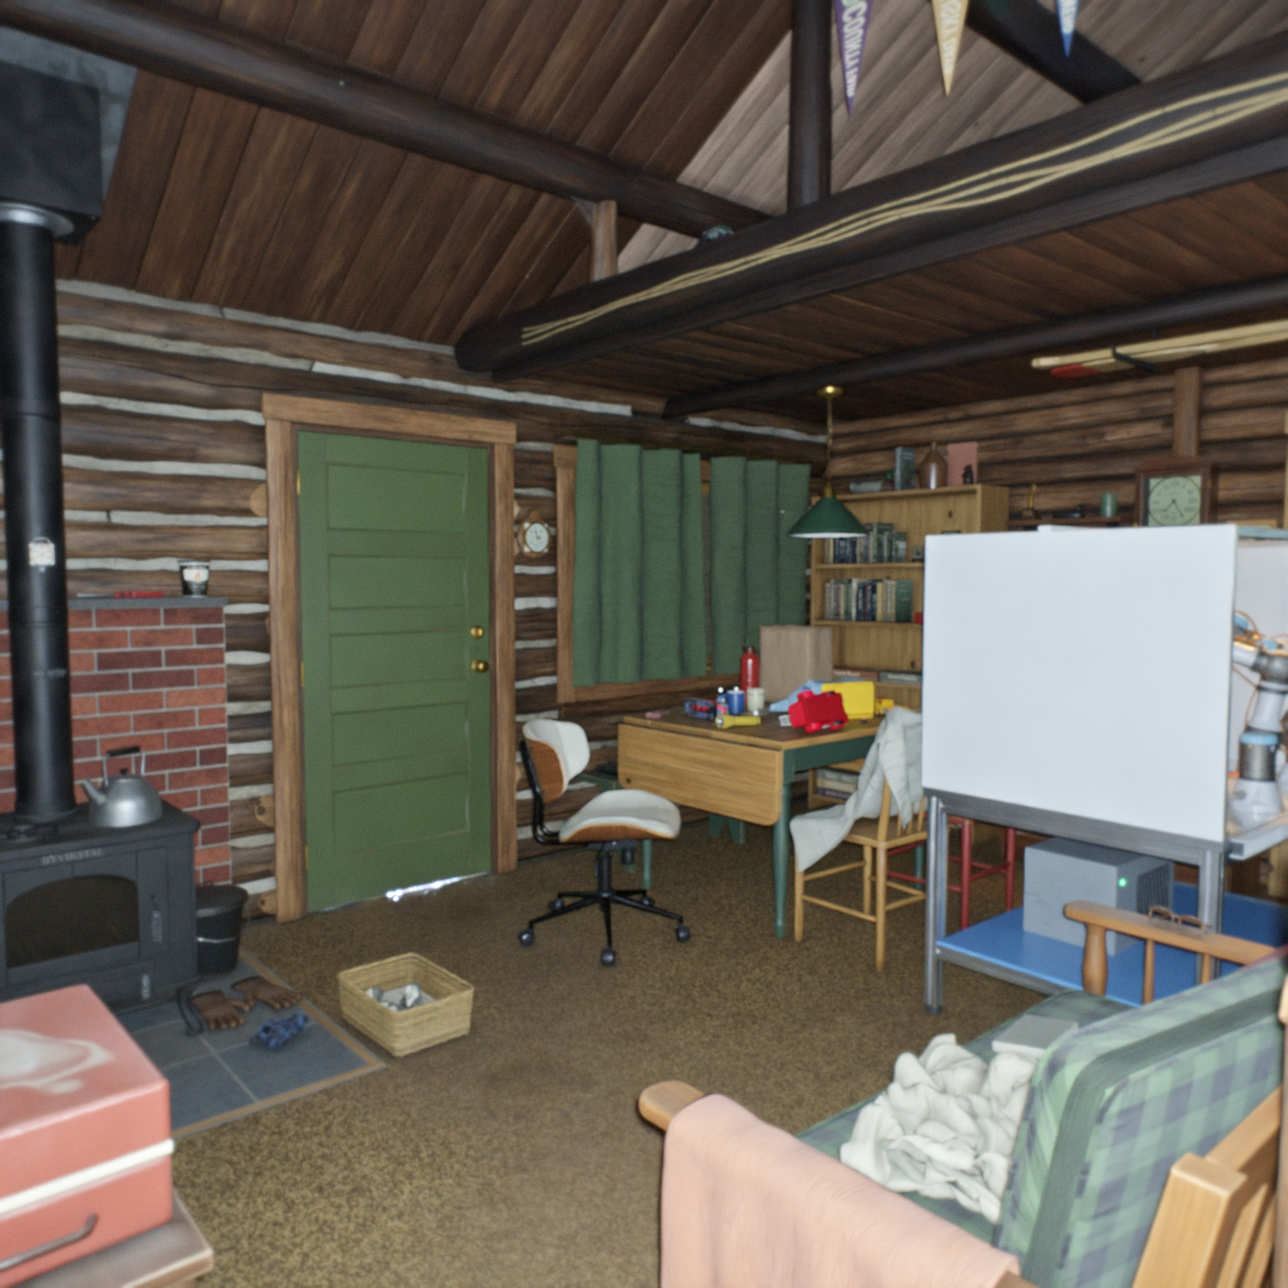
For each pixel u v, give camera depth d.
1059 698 2.694
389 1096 2.573
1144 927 2.185
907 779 3.270
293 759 3.870
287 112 2.885
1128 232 2.655
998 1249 1.139
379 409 4.029
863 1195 1.206
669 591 4.935
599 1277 1.908
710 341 3.885
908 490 5.199
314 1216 2.090
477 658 4.407
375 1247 1.993
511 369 4.272
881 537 5.503
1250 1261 1.126
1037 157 2.290
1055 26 3.576
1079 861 2.985
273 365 3.806
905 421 5.540
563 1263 1.947
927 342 3.898
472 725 4.407
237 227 3.379
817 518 4.272
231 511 3.730
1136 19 3.886
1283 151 2.069
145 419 3.510
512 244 3.874
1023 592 2.761
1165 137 2.095
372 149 3.279
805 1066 2.733
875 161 4.128
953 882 4.387
